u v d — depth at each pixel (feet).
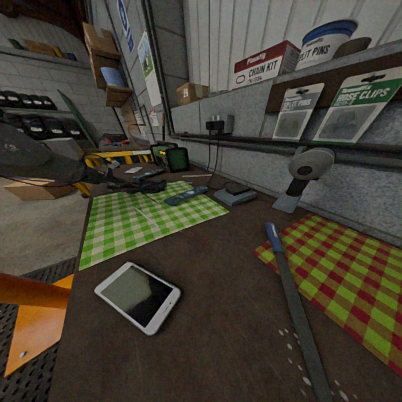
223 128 1.805
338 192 1.188
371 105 0.795
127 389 0.438
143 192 1.749
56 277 2.978
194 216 1.312
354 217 1.174
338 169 1.119
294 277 0.778
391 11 0.954
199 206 1.490
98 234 1.072
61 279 2.939
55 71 8.451
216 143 2.173
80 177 1.324
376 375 0.470
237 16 1.722
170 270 0.810
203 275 0.785
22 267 3.209
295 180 0.992
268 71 1.321
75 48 8.629
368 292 0.710
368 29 1.052
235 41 1.871
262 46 1.660
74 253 3.588
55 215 5.133
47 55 7.975
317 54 1.047
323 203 1.327
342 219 1.254
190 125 2.685
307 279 0.768
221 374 0.468
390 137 0.842
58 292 2.240
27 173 1.039
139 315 0.585
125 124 9.864
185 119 2.740
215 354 0.509
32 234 4.204
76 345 0.525
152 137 5.394
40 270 3.117
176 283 0.742
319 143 1.101
